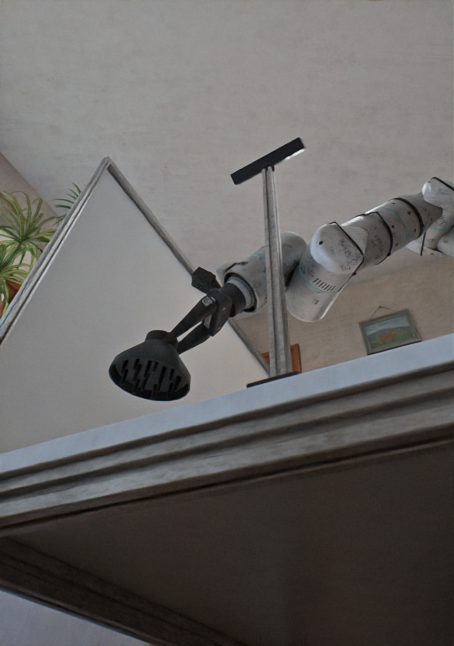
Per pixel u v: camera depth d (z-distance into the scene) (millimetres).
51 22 1815
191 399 1269
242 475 378
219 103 2016
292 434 383
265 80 1948
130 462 428
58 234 993
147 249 1356
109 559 654
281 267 600
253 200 2341
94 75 1946
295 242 884
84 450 454
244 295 784
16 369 771
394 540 588
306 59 1890
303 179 2256
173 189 2306
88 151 2177
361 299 2593
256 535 585
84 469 447
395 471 465
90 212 1151
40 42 1864
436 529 562
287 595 756
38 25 1823
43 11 1790
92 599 686
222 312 748
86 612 672
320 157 2178
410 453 349
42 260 917
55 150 2176
